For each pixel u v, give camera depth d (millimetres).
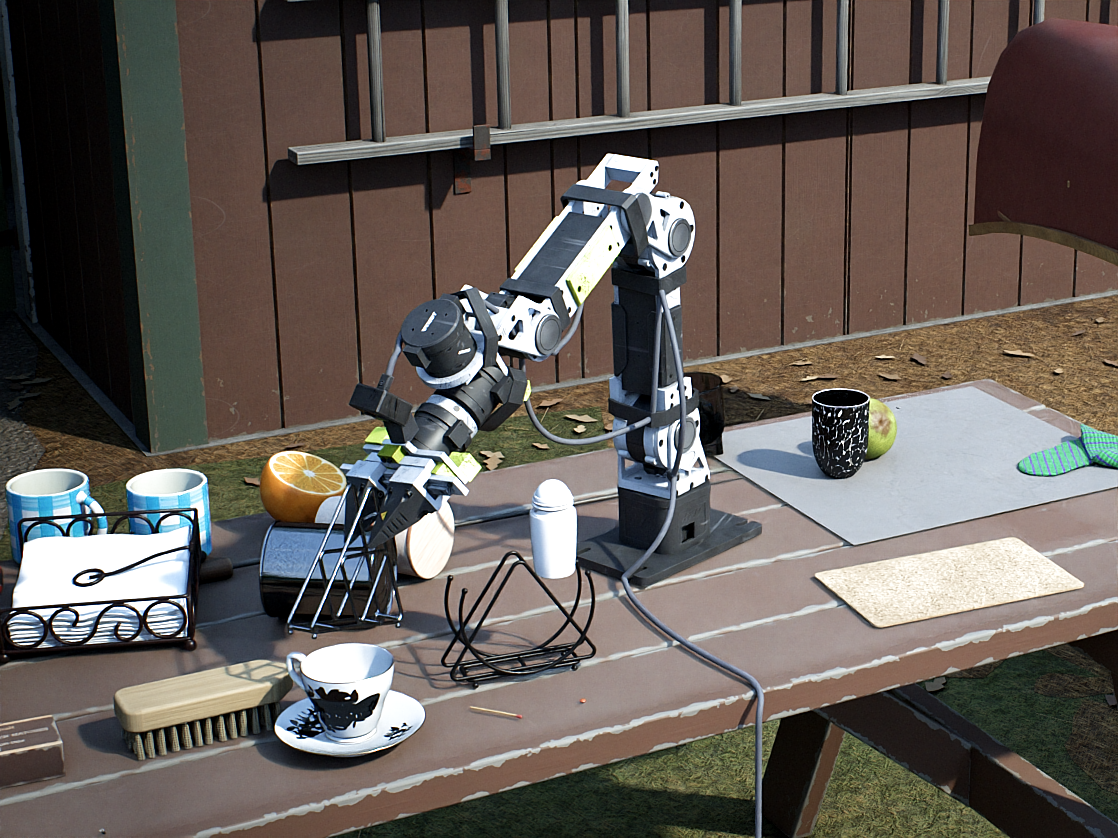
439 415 2218
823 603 2485
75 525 2522
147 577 2375
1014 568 2573
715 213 5665
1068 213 4497
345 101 5077
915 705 3021
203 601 2458
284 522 2399
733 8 5454
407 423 2190
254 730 2164
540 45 5288
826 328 5941
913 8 5818
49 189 5595
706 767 3693
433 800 2104
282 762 2113
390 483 2183
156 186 4877
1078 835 2736
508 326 2240
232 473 4928
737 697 2263
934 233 6046
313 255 5127
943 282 6107
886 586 2517
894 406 3111
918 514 2730
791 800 3453
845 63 5661
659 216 2433
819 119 5755
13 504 2503
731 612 2457
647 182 2415
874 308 6007
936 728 2872
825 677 2315
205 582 2501
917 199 5986
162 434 5034
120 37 4752
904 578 2540
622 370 2529
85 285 5412
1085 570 2586
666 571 2532
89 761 2109
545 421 5290
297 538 2369
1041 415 3101
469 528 2672
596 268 2354
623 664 2327
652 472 2569
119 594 2345
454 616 2431
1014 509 2753
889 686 2364
